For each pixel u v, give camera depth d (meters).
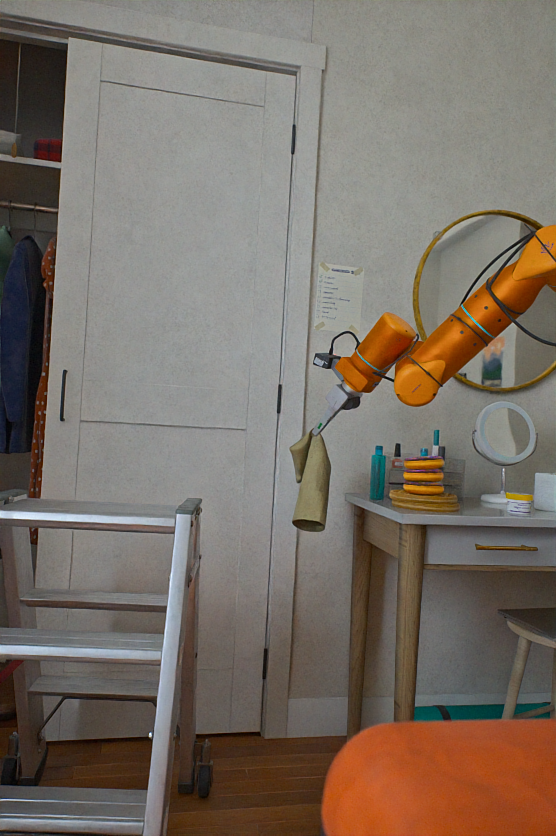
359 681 1.847
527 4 2.080
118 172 1.822
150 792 1.012
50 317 1.910
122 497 1.811
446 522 1.497
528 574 2.053
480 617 2.018
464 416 2.017
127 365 1.819
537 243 1.231
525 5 2.078
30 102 2.391
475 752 0.526
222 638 1.862
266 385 1.893
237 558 1.874
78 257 1.791
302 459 1.646
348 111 1.954
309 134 1.910
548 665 2.062
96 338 1.803
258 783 1.631
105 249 1.812
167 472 1.837
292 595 1.880
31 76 2.393
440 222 2.010
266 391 1.892
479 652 2.015
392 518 1.533
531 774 0.493
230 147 1.887
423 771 0.492
